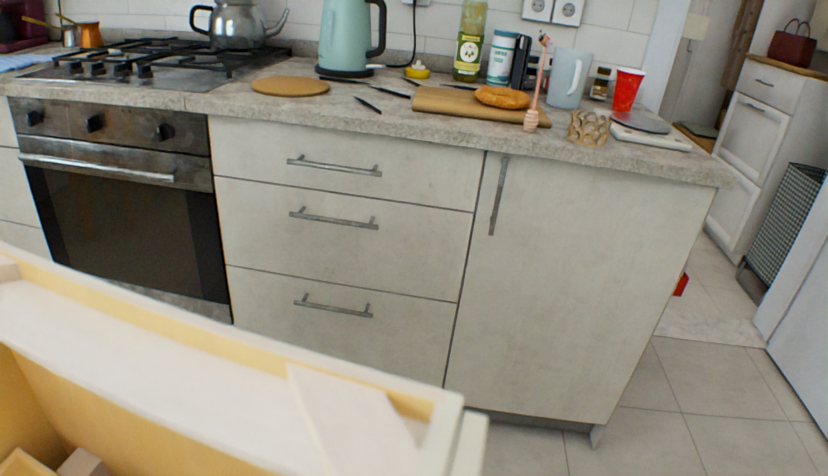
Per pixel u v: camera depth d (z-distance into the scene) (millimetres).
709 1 2786
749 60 2293
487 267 1003
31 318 368
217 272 1102
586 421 1207
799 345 1526
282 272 1082
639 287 980
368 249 1019
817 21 2021
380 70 1293
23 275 410
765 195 2125
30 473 524
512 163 881
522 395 1184
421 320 1099
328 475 287
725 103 3050
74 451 580
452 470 281
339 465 273
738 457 1257
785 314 1686
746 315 1936
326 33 1117
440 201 940
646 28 1234
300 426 319
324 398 318
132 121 930
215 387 339
